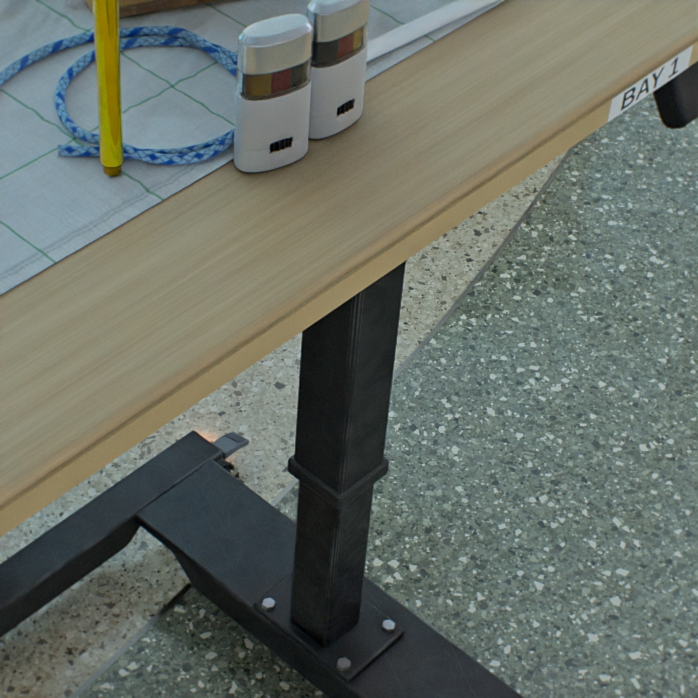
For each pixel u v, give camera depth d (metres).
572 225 2.151
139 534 1.751
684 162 2.260
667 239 2.144
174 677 1.629
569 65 0.858
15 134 0.788
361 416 1.361
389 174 0.786
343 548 1.476
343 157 0.793
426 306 2.026
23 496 0.641
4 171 0.768
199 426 1.864
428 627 1.595
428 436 1.876
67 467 0.653
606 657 1.679
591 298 2.055
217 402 1.892
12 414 0.664
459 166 0.794
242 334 0.706
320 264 0.738
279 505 1.791
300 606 1.554
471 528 1.786
